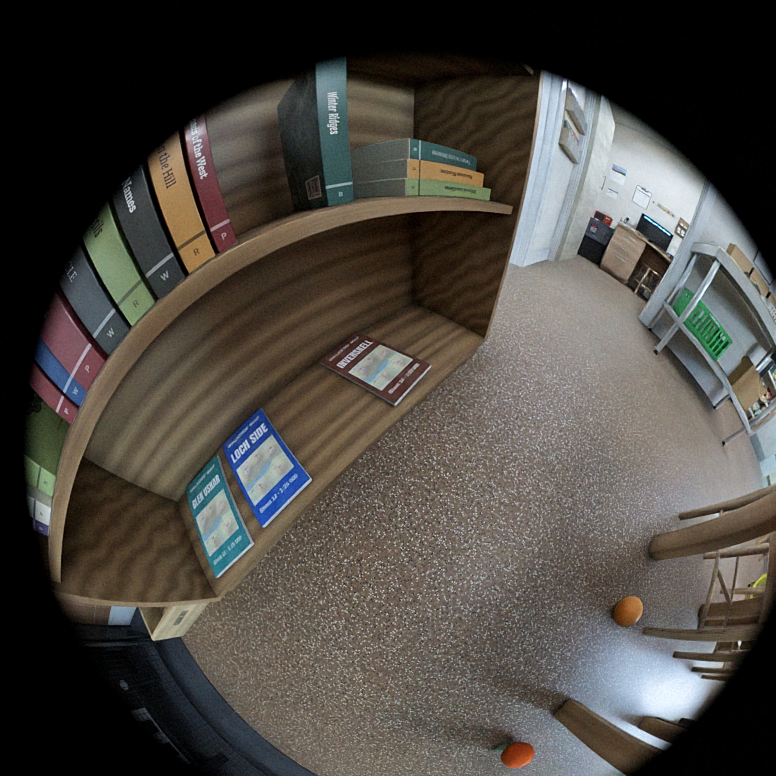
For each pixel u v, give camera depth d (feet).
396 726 0.663
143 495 0.684
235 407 1.209
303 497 1.135
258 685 0.690
